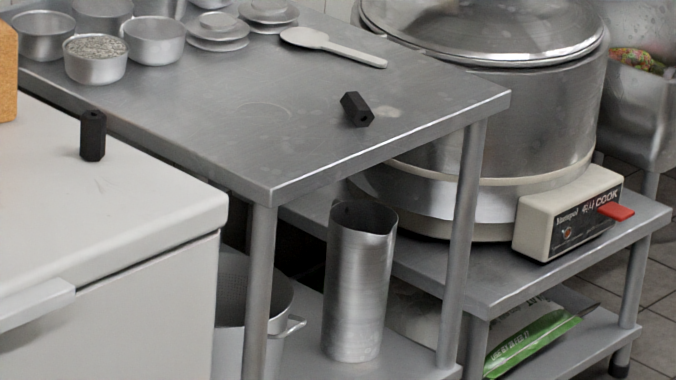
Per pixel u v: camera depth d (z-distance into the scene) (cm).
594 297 439.1
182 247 281.8
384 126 309.1
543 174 363.7
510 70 352.8
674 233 470.3
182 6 337.2
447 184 361.4
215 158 293.8
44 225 270.7
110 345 276.5
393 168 364.9
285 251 414.9
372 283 341.4
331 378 344.0
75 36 316.4
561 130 361.7
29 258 262.2
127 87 314.1
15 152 290.0
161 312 282.5
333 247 340.3
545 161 362.8
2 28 292.5
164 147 299.4
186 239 280.2
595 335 400.4
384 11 363.2
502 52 352.1
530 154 360.3
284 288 336.2
